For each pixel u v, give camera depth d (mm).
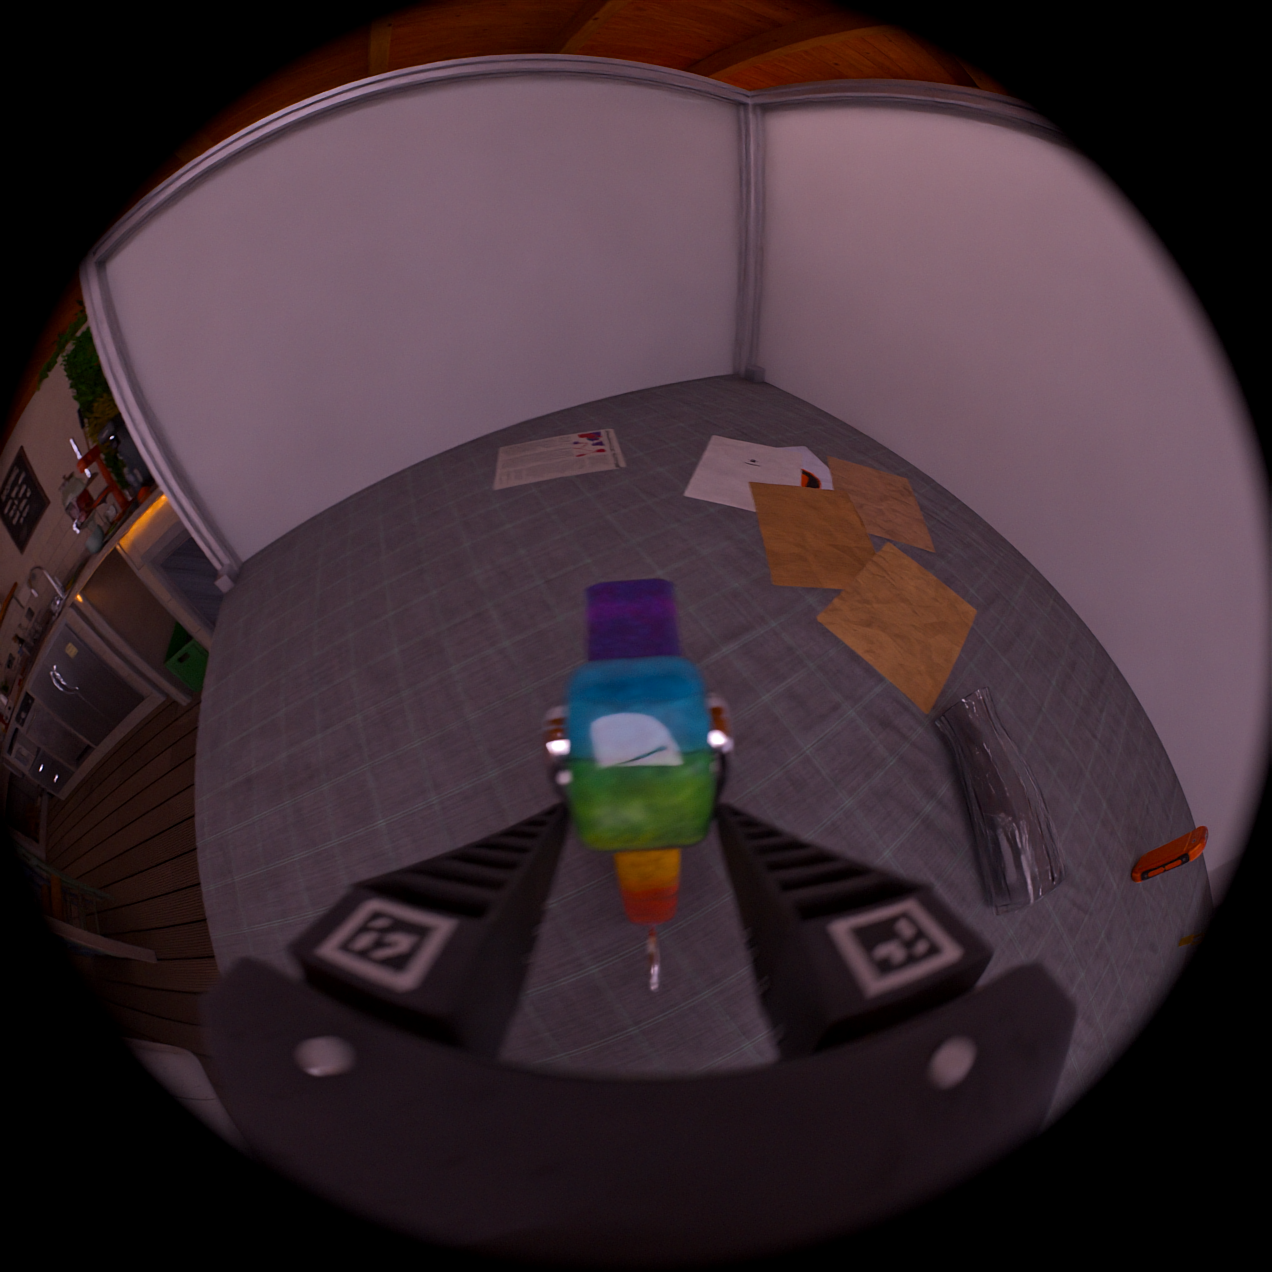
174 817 789
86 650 608
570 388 723
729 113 297
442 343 530
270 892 224
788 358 736
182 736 1038
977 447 459
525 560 472
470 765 322
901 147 177
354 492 630
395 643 407
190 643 1050
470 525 525
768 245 568
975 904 198
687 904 247
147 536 669
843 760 305
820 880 69
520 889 69
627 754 91
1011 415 368
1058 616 373
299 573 503
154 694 1087
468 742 335
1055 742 268
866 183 292
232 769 301
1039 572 430
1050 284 167
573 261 518
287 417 451
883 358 535
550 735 101
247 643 421
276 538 577
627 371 752
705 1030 181
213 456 390
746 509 511
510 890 65
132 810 722
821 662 366
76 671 562
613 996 204
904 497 534
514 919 63
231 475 438
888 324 480
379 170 223
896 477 571
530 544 490
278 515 553
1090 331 153
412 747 332
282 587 488
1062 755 256
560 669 378
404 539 521
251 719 345
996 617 383
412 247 369
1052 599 394
